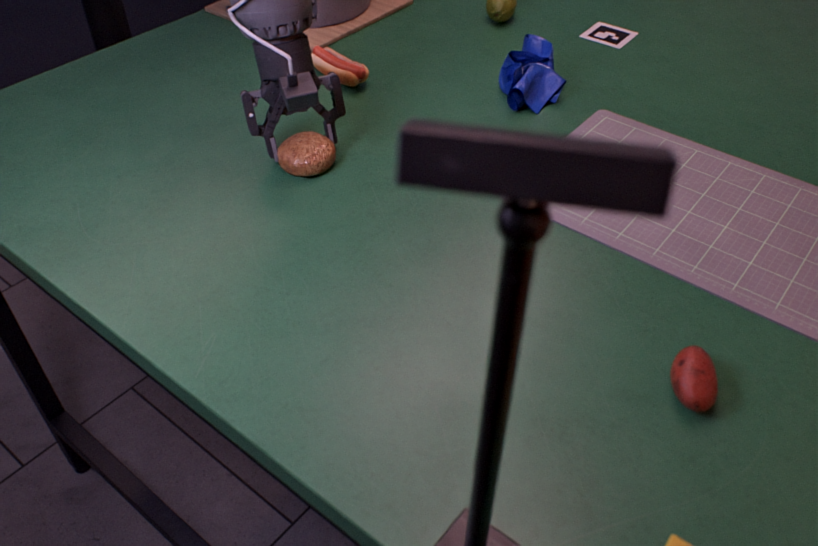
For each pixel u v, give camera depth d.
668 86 1.208
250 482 1.658
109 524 1.579
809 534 0.620
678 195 0.976
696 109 1.153
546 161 0.316
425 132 0.322
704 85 1.212
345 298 0.829
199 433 1.755
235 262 0.874
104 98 1.164
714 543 0.613
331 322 0.801
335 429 0.696
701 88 1.204
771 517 0.631
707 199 0.970
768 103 1.169
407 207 0.957
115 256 0.880
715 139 1.087
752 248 0.896
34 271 0.866
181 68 1.243
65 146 1.060
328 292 0.836
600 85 1.209
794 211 0.952
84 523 1.580
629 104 1.163
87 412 1.799
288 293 0.834
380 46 1.312
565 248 0.897
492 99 1.171
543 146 0.314
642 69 1.253
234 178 1.003
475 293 0.837
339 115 1.017
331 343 0.778
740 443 0.688
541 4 1.458
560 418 0.708
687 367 0.710
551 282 0.852
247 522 1.585
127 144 1.065
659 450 0.681
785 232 0.919
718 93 1.192
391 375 0.746
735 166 1.029
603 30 1.369
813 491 0.651
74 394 1.840
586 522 0.627
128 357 0.841
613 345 0.779
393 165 1.029
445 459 0.672
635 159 0.309
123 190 0.980
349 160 1.038
